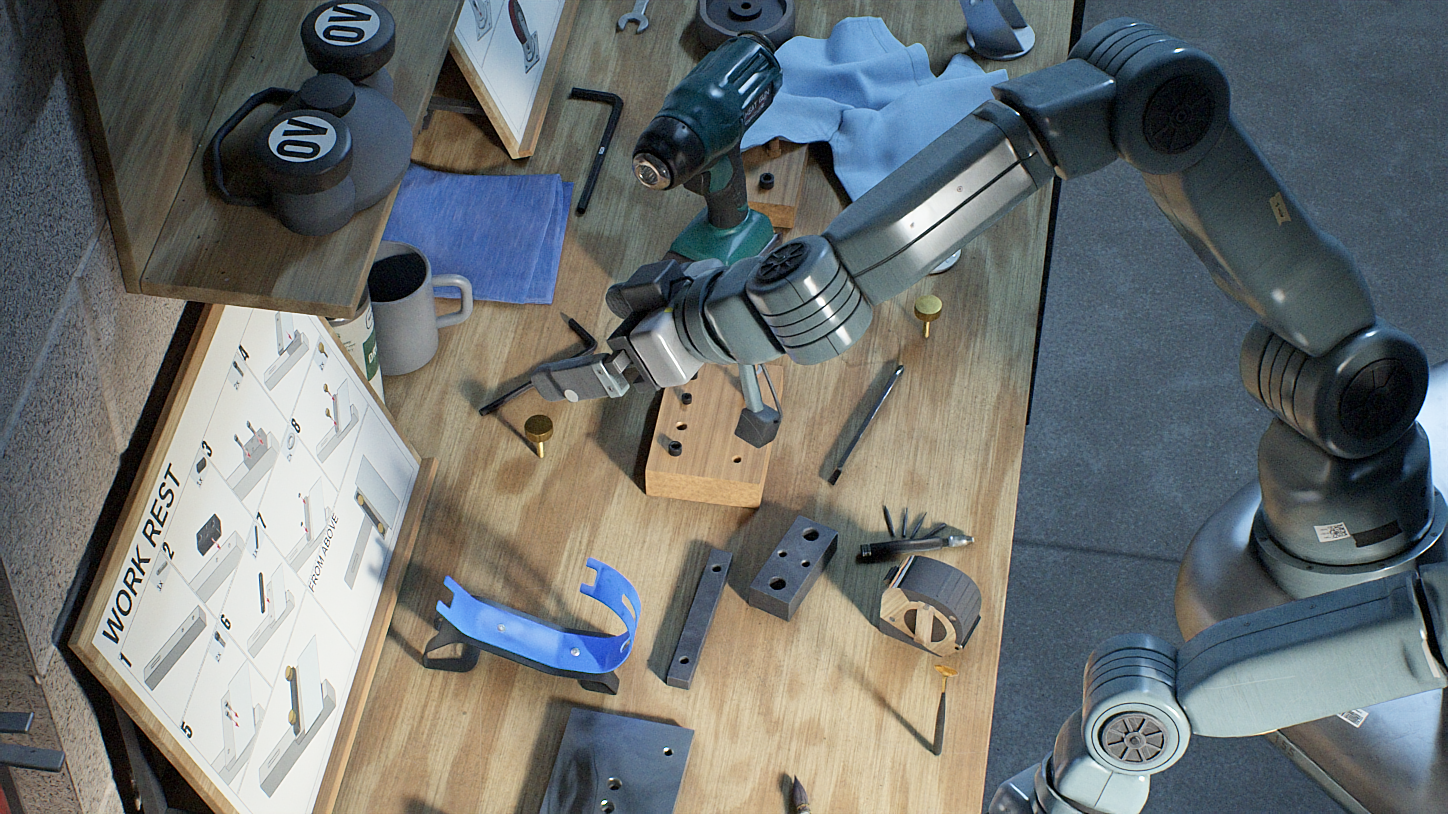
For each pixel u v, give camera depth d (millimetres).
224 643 2024
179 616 1974
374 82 2017
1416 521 2086
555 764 2132
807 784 2135
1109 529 3467
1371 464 2062
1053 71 1863
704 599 2243
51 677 1885
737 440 2333
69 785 1963
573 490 2339
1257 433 3578
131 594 1923
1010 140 1822
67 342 1836
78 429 1879
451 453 2368
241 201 1977
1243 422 3591
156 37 1904
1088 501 3499
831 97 2663
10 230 1709
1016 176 1832
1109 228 3839
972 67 2702
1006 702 3285
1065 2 2781
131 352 1972
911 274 1828
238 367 2095
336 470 2210
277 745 2071
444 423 2391
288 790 2077
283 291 1923
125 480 1994
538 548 2296
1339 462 2055
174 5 1935
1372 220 3850
